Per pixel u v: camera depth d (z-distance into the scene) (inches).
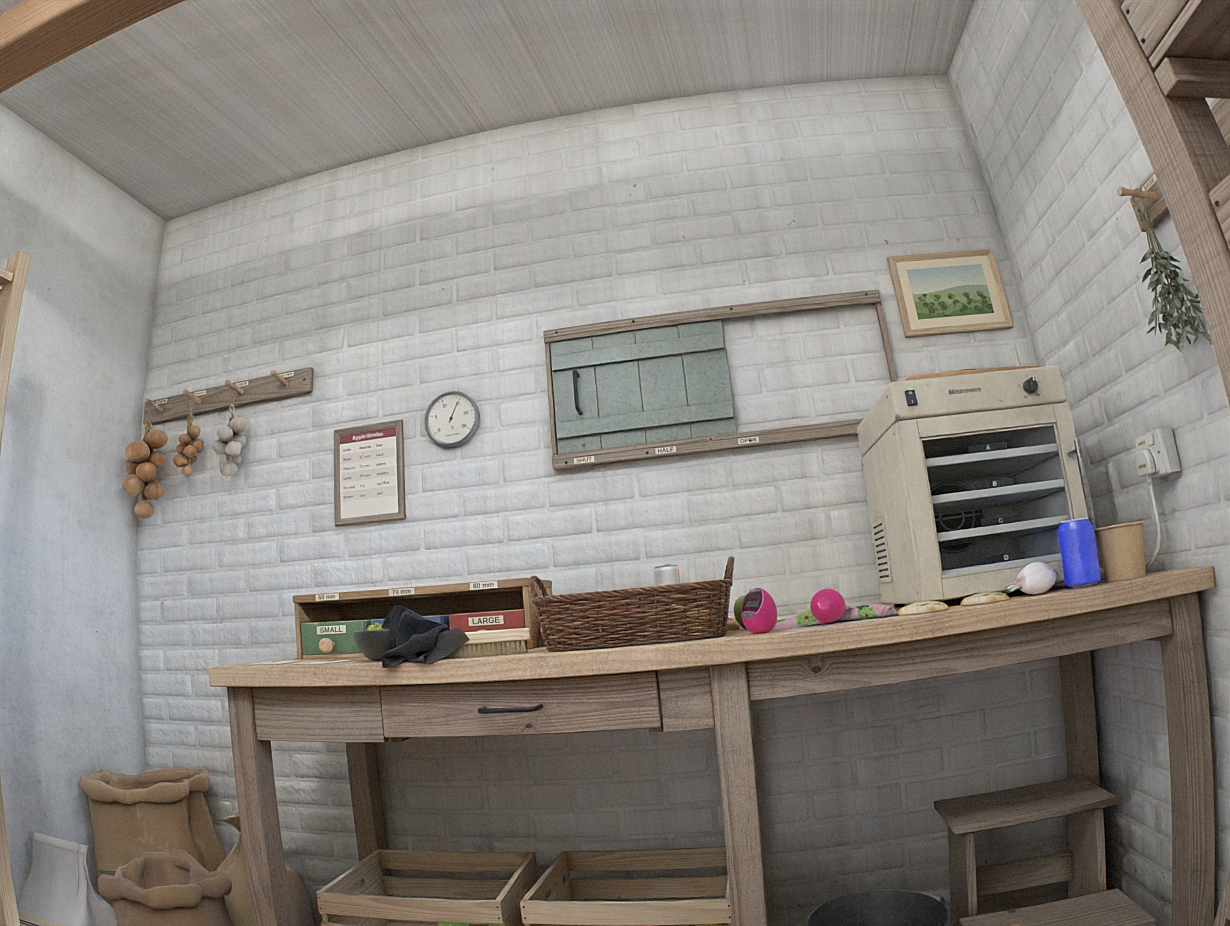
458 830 64.43
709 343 68.29
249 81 62.99
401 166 79.26
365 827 62.85
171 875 51.33
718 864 55.37
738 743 43.18
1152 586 39.72
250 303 78.98
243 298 79.18
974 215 68.23
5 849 39.37
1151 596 39.62
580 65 68.99
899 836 58.64
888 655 43.18
